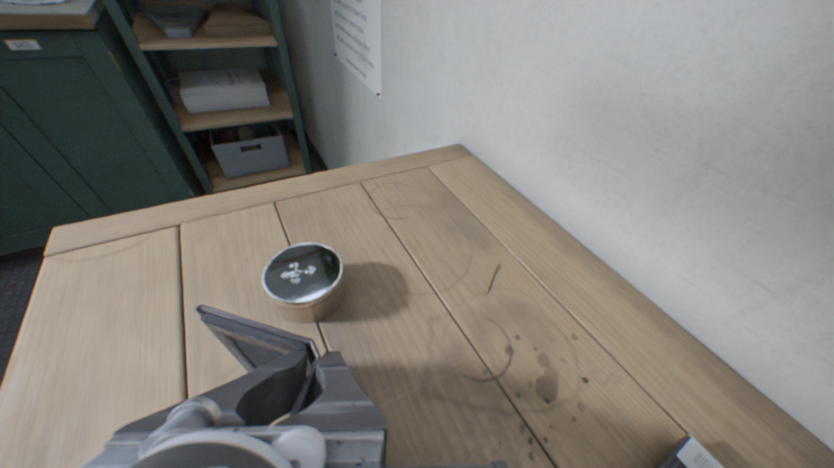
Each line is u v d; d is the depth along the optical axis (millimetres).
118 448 98
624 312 343
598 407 268
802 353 261
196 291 310
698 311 321
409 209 434
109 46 991
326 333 292
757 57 233
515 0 397
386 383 265
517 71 428
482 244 398
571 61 358
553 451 241
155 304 296
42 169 1089
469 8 470
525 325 319
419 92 670
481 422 251
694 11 255
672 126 292
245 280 324
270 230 379
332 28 1026
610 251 388
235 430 88
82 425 224
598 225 392
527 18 390
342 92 1142
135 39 1071
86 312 283
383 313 313
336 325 298
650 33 285
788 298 259
